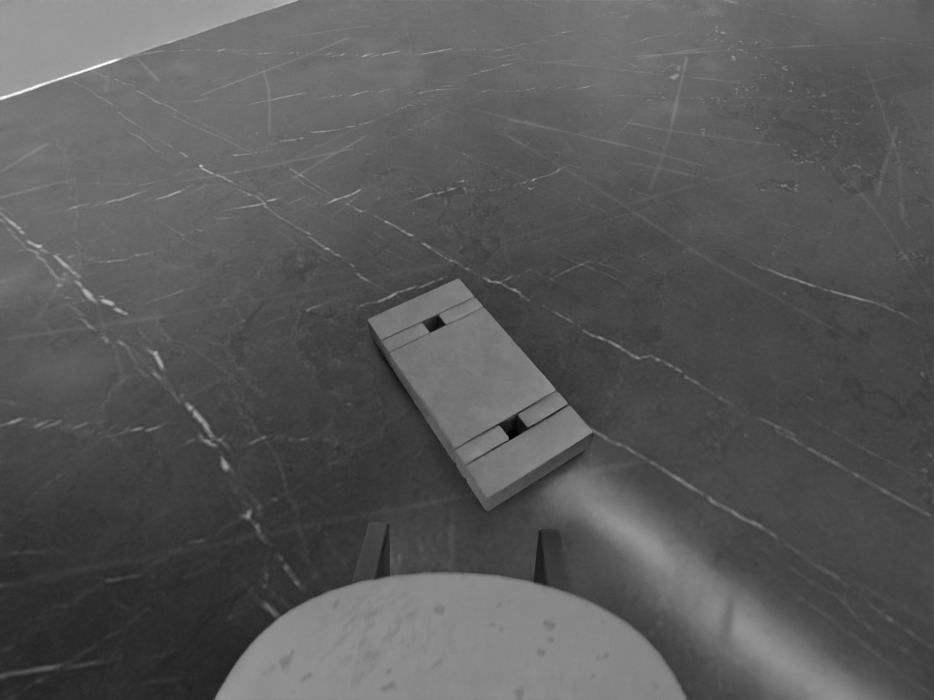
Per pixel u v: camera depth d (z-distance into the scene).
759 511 0.173
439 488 0.179
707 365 0.211
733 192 0.283
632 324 0.225
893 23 0.423
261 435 0.193
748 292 0.236
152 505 0.177
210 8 0.425
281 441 0.192
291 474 0.183
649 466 0.184
